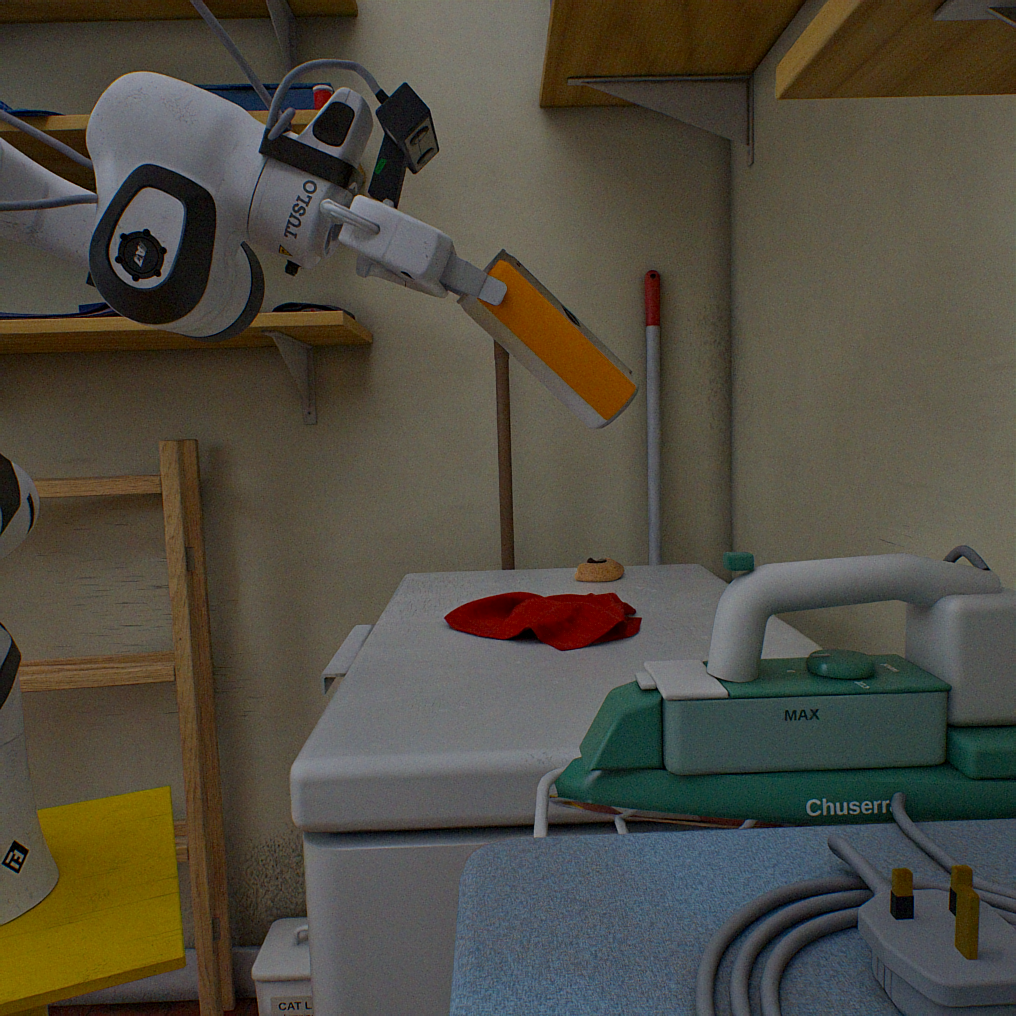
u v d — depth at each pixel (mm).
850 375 1027
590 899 375
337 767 614
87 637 1565
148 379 1519
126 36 1458
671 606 1087
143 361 1516
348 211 556
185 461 1488
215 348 1514
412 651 907
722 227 1514
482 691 764
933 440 837
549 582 1275
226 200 614
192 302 622
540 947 341
